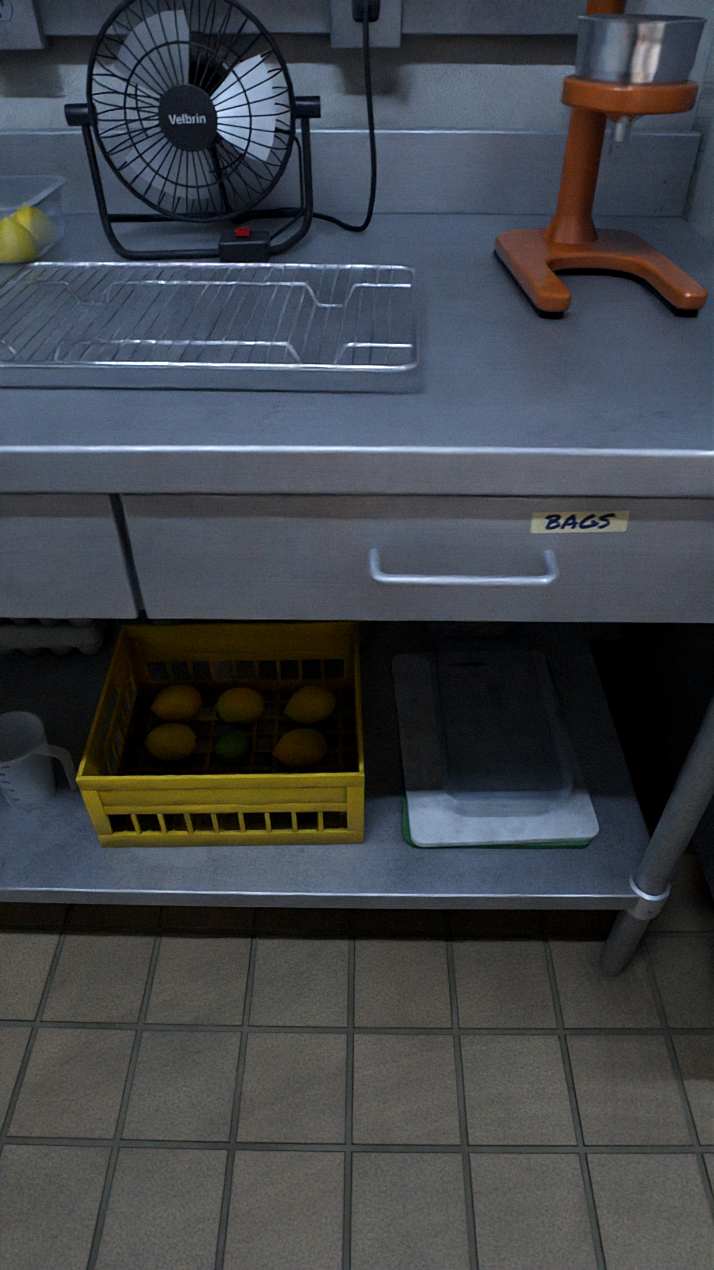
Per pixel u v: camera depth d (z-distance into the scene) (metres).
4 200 1.057
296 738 1.149
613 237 0.887
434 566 0.645
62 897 1.041
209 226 1.017
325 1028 1.131
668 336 0.728
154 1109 1.047
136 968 1.196
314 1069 1.087
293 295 0.810
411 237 0.976
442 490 0.584
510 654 1.343
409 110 1.006
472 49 0.962
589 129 0.804
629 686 1.536
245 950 1.219
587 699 1.293
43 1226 0.946
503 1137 1.022
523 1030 1.128
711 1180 0.982
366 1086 1.070
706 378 0.656
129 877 1.045
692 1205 0.962
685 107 0.684
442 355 0.690
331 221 1.017
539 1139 1.020
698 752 0.849
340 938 1.234
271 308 0.781
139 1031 1.127
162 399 0.623
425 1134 1.025
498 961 1.205
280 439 0.572
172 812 1.030
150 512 0.614
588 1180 0.986
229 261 0.886
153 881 1.041
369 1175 0.990
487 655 1.341
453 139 1.005
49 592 0.668
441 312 0.772
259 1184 0.982
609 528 0.618
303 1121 1.037
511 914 1.265
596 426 0.589
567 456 0.564
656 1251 0.927
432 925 1.251
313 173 1.033
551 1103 1.053
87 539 0.631
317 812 1.118
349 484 0.582
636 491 0.582
